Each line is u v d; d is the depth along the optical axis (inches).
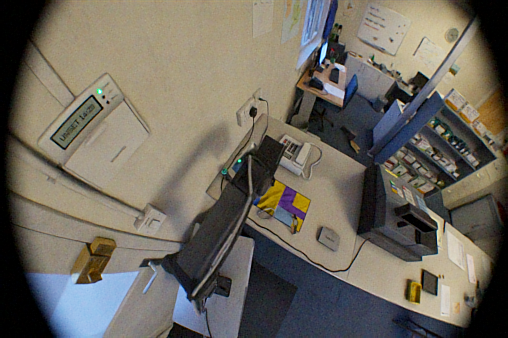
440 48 51.66
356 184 28.73
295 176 29.64
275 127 36.66
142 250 15.55
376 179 24.61
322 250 22.19
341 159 32.12
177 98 13.49
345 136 86.65
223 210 9.24
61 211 5.31
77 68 4.42
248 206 8.95
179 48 10.90
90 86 5.32
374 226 19.60
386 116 75.70
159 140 13.43
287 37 32.43
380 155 71.17
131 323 15.32
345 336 34.50
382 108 101.21
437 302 13.02
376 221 19.63
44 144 3.45
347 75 109.87
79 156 5.51
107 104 6.73
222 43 15.46
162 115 12.61
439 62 57.80
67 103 4.38
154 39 8.40
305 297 44.15
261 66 27.55
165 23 8.45
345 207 26.12
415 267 18.18
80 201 6.82
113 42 5.81
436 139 44.28
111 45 5.78
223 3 12.19
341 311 39.99
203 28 11.99
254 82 27.99
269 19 21.48
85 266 6.69
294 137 35.10
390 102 110.31
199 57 13.56
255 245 54.73
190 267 7.40
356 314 38.45
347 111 100.94
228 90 21.37
